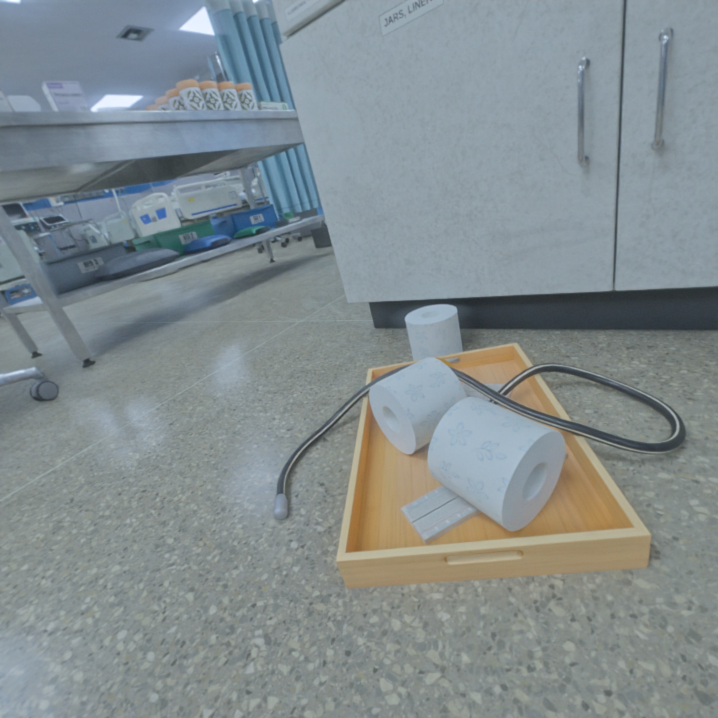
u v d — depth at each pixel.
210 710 0.332
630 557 0.346
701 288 0.656
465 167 0.706
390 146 0.763
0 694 0.391
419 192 0.775
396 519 0.452
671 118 0.531
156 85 6.076
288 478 0.590
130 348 1.617
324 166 0.867
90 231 6.802
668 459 0.452
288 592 0.416
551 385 0.643
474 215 0.738
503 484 0.350
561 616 0.332
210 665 0.366
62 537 0.594
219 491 0.602
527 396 0.609
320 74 0.771
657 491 0.418
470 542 0.367
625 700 0.274
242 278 2.709
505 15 0.575
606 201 0.615
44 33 3.990
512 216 0.702
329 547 0.456
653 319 0.716
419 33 0.645
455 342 0.798
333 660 0.344
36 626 0.455
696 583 0.330
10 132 1.289
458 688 0.304
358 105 0.759
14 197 1.795
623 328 0.751
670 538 0.369
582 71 0.531
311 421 0.726
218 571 0.463
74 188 1.963
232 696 0.338
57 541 0.588
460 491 0.400
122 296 3.567
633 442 0.436
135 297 3.243
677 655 0.290
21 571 0.547
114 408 1.035
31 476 0.799
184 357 1.307
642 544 0.338
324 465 0.597
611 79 0.545
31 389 1.199
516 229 0.708
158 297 2.882
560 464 0.410
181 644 0.392
